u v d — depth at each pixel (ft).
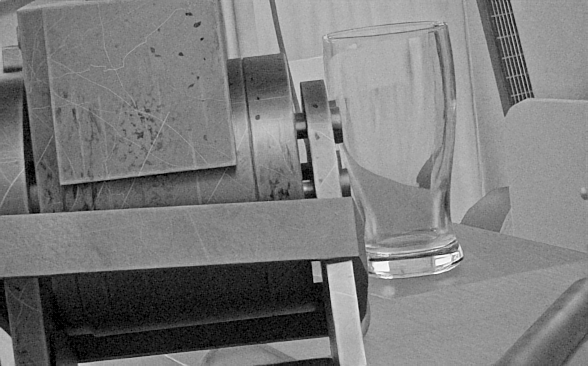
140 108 1.329
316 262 3.792
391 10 9.235
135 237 1.298
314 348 2.982
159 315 1.387
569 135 5.007
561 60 10.118
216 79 1.332
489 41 8.081
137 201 1.332
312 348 2.984
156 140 1.325
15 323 1.326
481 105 9.920
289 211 1.318
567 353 2.665
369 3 9.176
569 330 2.693
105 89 1.331
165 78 1.332
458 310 3.139
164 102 1.329
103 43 1.335
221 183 1.333
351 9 9.133
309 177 1.494
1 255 1.283
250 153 1.336
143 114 1.328
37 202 1.398
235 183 1.333
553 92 10.116
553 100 5.055
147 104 1.329
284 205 1.319
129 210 1.306
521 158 5.206
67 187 1.332
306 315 1.525
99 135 1.326
